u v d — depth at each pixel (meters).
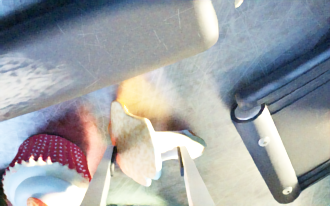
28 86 0.187
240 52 0.247
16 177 0.197
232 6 0.234
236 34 0.242
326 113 0.265
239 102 0.246
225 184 0.291
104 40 0.188
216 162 0.278
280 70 0.252
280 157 0.258
